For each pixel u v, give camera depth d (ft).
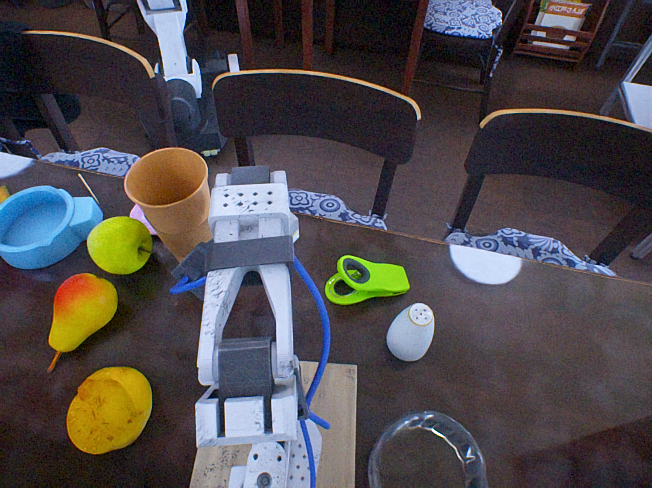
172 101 5.639
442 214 5.961
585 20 7.631
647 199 2.578
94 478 1.336
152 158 1.543
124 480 1.335
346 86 2.634
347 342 1.619
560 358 1.587
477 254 1.867
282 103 2.811
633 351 1.605
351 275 1.732
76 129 6.974
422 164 6.554
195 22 8.152
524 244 3.032
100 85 3.148
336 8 7.804
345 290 1.753
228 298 0.830
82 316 1.490
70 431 1.316
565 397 1.502
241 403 0.682
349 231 1.936
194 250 1.084
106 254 1.608
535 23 7.816
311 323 1.664
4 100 3.370
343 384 1.491
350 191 6.203
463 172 6.460
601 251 3.012
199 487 1.298
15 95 3.329
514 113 2.440
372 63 8.204
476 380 1.536
